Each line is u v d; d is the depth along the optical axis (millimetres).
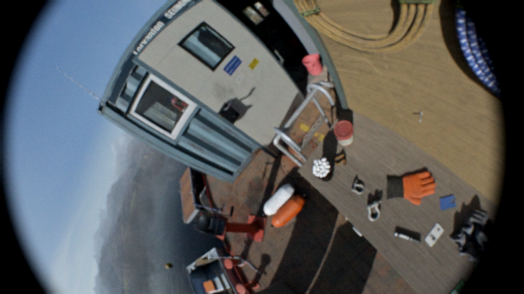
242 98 1367
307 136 821
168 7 684
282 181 1688
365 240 712
